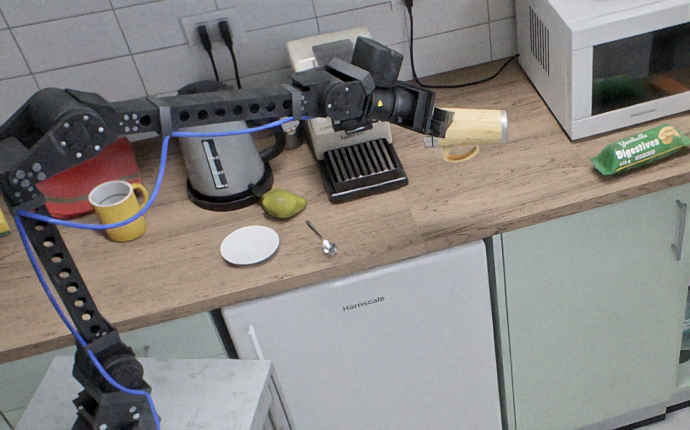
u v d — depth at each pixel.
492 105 2.170
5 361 1.730
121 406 1.426
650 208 2.018
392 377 2.105
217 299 1.784
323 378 2.036
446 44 2.232
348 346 1.993
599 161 1.945
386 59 1.451
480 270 1.964
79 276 1.290
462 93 2.212
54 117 1.145
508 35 2.269
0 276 1.854
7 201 1.180
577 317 2.187
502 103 2.173
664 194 2.003
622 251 2.082
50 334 1.734
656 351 2.376
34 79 1.990
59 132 1.145
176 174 2.056
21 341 1.726
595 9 1.892
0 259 1.890
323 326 1.930
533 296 2.089
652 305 2.245
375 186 1.946
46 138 1.138
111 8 1.941
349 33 1.905
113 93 2.061
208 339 1.871
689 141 1.976
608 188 1.932
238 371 1.610
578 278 2.096
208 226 1.926
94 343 1.357
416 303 1.970
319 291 1.863
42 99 1.168
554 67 2.010
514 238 1.949
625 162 1.918
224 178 1.912
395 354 2.056
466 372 2.176
